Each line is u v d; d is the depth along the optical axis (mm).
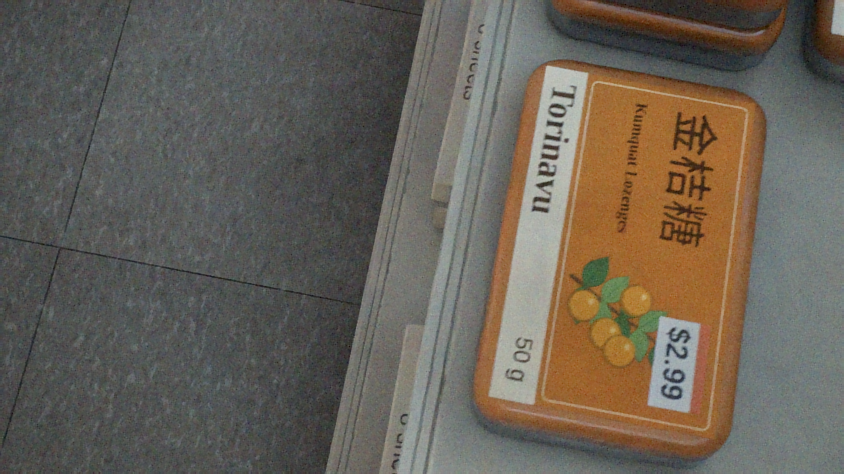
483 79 471
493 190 458
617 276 428
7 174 1669
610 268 428
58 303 1624
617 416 415
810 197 462
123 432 1581
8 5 1737
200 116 1702
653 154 441
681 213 435
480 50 474
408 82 1572
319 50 1736
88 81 1710
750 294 451
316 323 1629
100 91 1707
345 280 1647
